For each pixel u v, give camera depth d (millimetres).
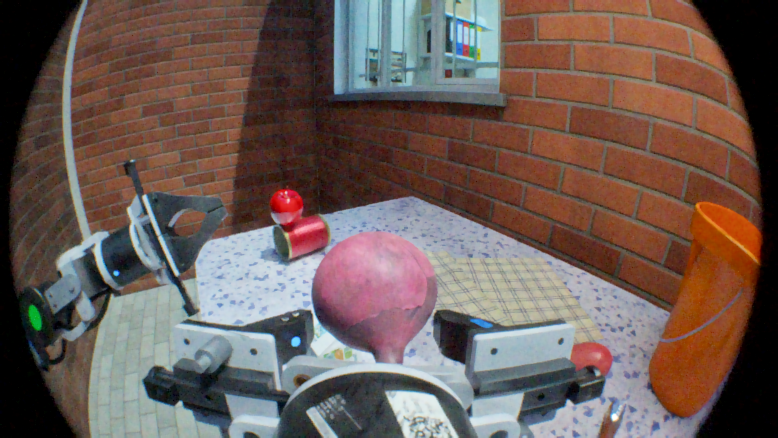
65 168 1127
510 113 837
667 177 488
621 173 593
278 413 84
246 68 1703
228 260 681
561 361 95
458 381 74
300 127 2068
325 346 333
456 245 778
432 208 1034
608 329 443
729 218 264
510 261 691
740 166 289
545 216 815
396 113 1309
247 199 2018
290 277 627
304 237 675
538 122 765
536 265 672
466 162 1037
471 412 83
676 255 490
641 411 265
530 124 789
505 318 502
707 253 220
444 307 529
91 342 1093
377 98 1350
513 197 901
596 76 581
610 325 452
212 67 1574
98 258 202
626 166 577
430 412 54
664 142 476
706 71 310
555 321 106
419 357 429
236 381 86
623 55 499
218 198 278
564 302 532
